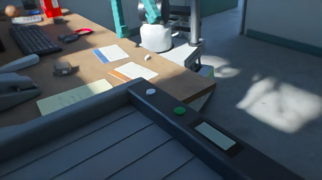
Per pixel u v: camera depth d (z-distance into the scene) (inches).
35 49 42.00
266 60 99.28
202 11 146.70
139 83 18.70
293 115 70.93
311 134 64.45
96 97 17.46
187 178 12.86
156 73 34.63
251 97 79.26
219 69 95.72
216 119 71.37
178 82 32.43
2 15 63.56
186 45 62.12
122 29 39.98
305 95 78.43
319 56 98.56
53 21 55.85
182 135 14.32
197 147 13.53
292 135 64.51
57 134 16.11
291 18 101.99
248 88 83.61
